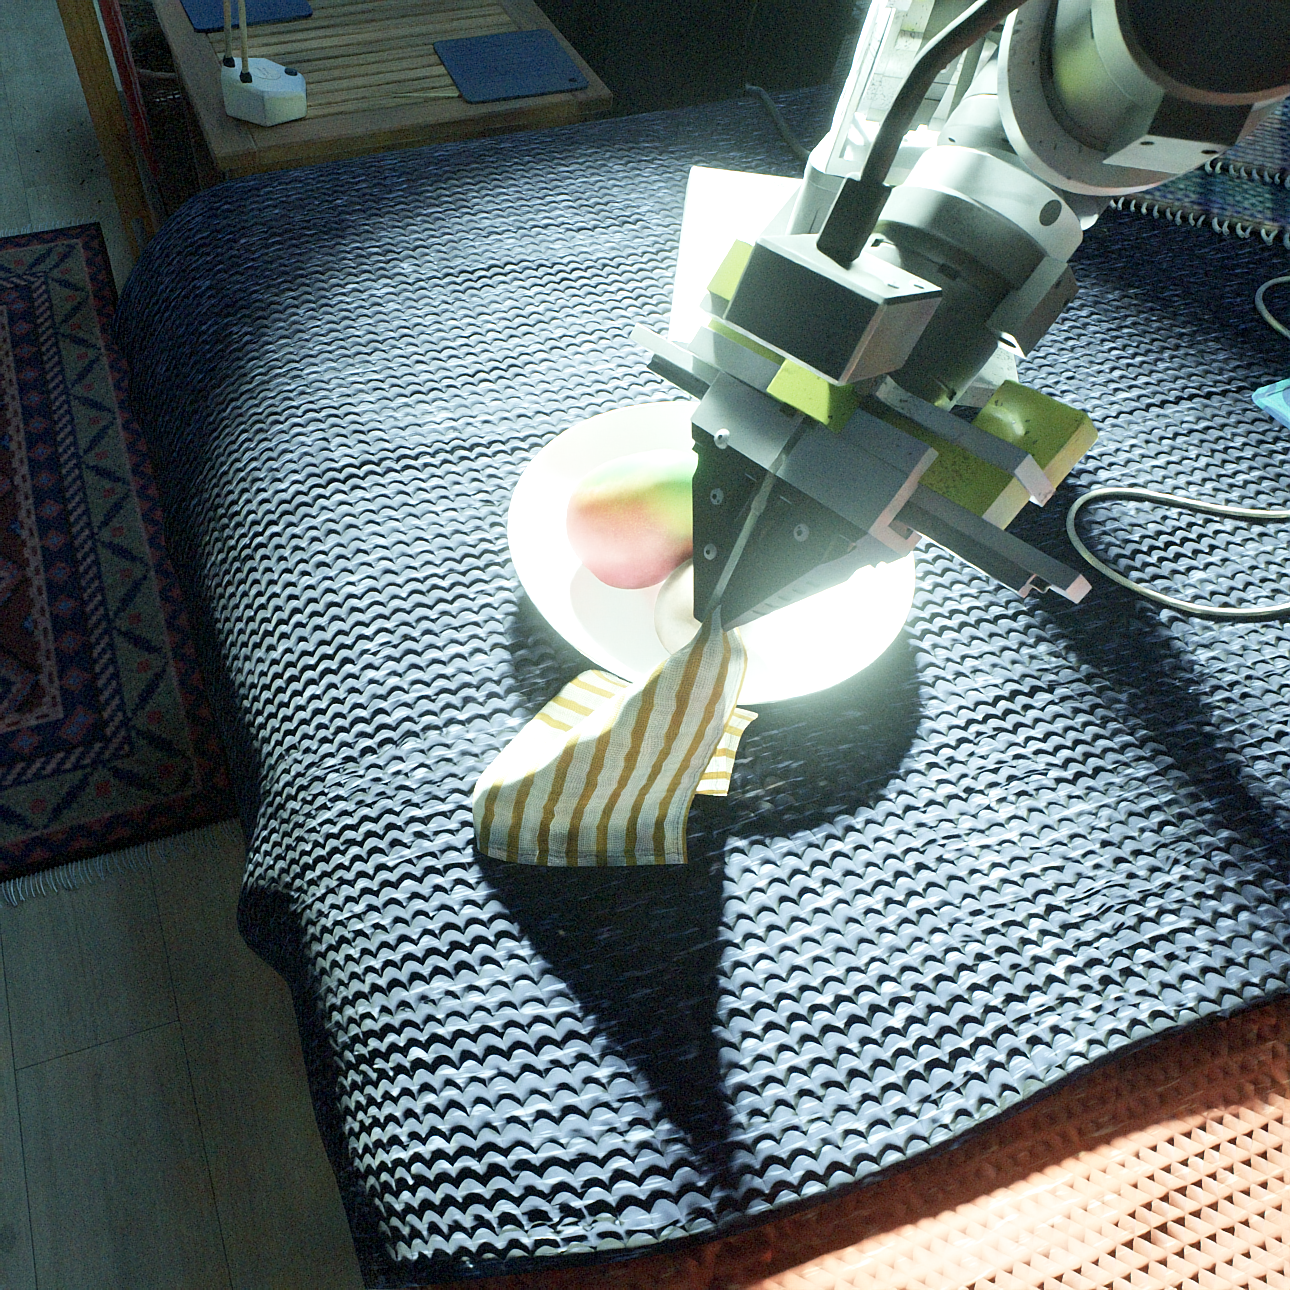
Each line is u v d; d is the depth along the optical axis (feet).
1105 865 1.460
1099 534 1.837
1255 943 1.385
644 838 1.460
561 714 1.577
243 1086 3.262
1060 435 0.902
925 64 0.698
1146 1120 1.314
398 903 1.478
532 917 1.411
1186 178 2.478
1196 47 0.619
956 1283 1.186
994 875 1.452
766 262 0.784
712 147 2.577
